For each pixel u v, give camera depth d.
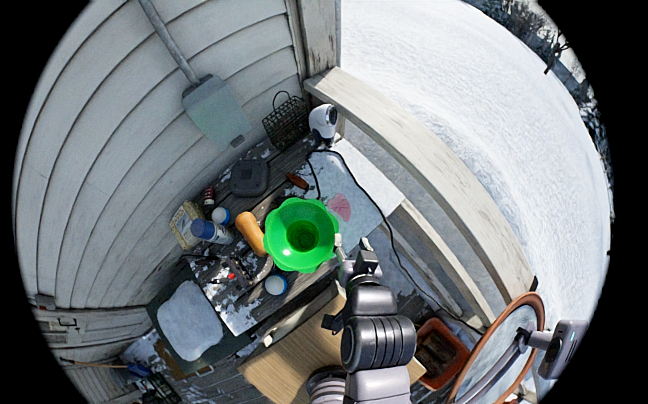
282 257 0.371
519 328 0.130
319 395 0.364
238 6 0.207
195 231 0.370
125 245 0.430
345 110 0.451
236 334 0.424
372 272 0.217
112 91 0.159
